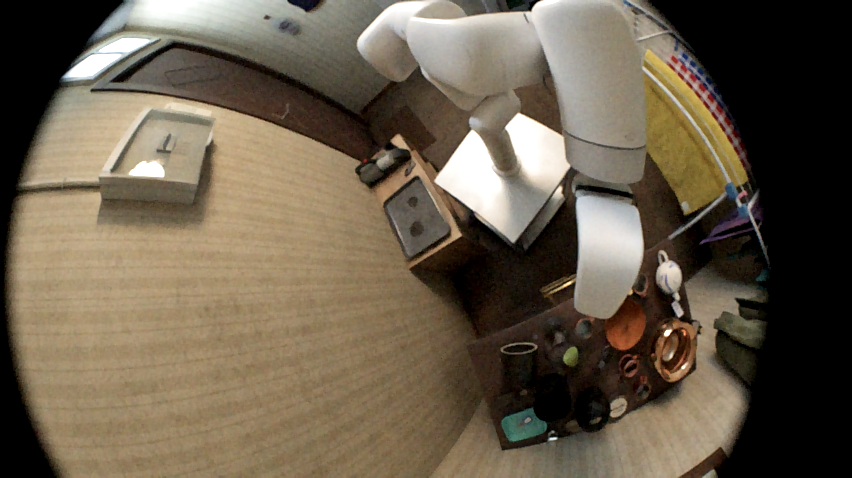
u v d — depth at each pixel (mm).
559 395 425
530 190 626
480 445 611
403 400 635
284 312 491
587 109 68
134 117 225
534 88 936
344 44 1135
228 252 434
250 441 294
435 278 1223
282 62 1098
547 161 571
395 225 1056
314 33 940
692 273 369
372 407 543
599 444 273
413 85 1574
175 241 332
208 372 301
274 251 540
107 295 174
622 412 279
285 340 461
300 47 1026
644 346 278
